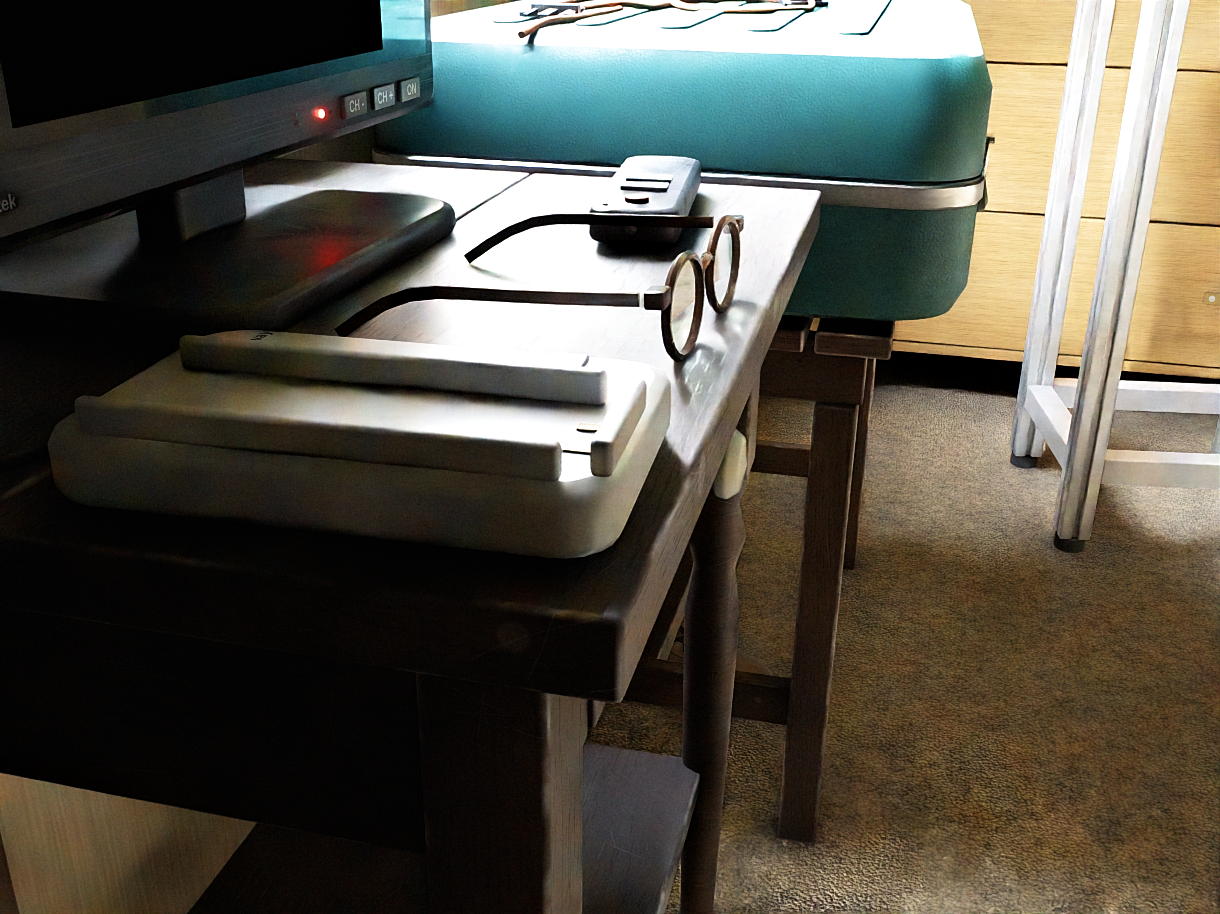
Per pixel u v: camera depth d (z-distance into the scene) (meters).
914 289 0.879
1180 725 1.314
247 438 0.338
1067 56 1.915
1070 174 1.750
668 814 0.875
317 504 0.336
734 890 1.085
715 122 0.867
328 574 0.329
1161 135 1.448
